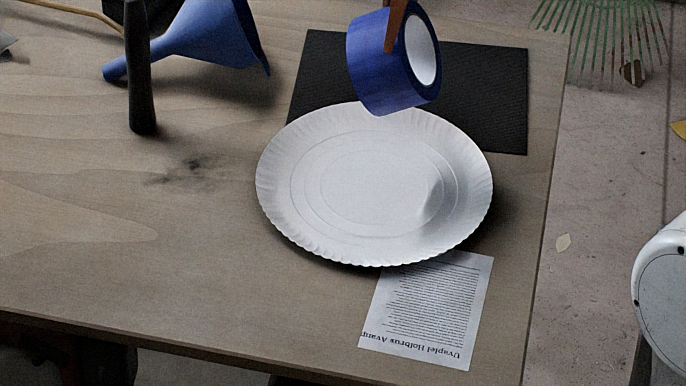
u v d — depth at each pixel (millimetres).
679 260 1301
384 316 1492
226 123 1756
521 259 1569
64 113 1764
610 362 2544
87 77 1828
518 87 1829
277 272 1542
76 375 1932
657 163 3011
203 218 1611
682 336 1336
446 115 1777
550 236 2814
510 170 1695
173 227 1598
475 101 1802
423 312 1498
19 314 1488
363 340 1463
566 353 2559
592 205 2894
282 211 1619
